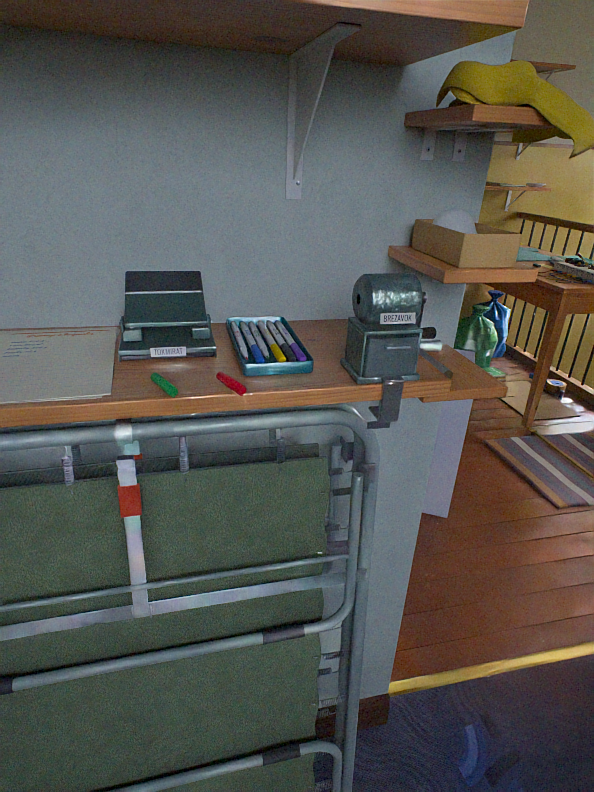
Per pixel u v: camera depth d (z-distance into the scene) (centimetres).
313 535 75.3
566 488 218.3
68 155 59.7
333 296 75.4
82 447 76.2
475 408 285.8
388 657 117.4
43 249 63.4
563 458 240.7
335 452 79.3
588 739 125.1
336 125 65.3
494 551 182.3
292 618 79.6
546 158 338.9
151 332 63.3
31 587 66.8
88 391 50.3
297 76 61.2
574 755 121.7
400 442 90.6
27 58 55.1
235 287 71.2
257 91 61.5
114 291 67.6
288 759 86.1
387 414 56.9
